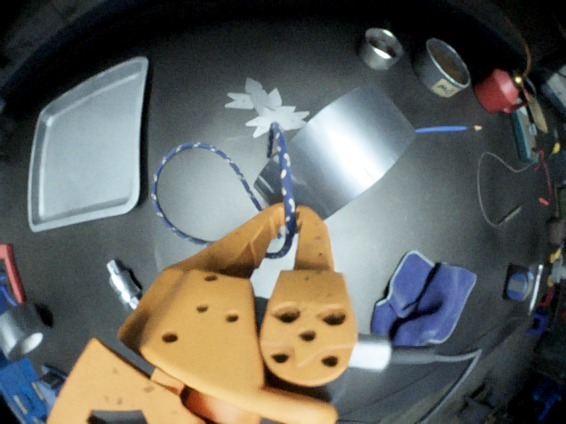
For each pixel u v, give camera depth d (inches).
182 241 9.05
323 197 4.96
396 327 9.64
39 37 3.52
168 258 8.97
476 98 10.97
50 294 8.00
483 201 10.64
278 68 9.59
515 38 6.40
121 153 8.74
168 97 9.07
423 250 10.06
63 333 7.98
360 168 4.53
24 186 7.83
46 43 4.47
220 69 9.33
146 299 2.33
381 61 9.06
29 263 7.79
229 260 3.15
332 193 4.84
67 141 8.32
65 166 8.32
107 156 8.65
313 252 3.23
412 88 10.28
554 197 12.41
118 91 8.71
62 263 8.25
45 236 8.11
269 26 9.61
